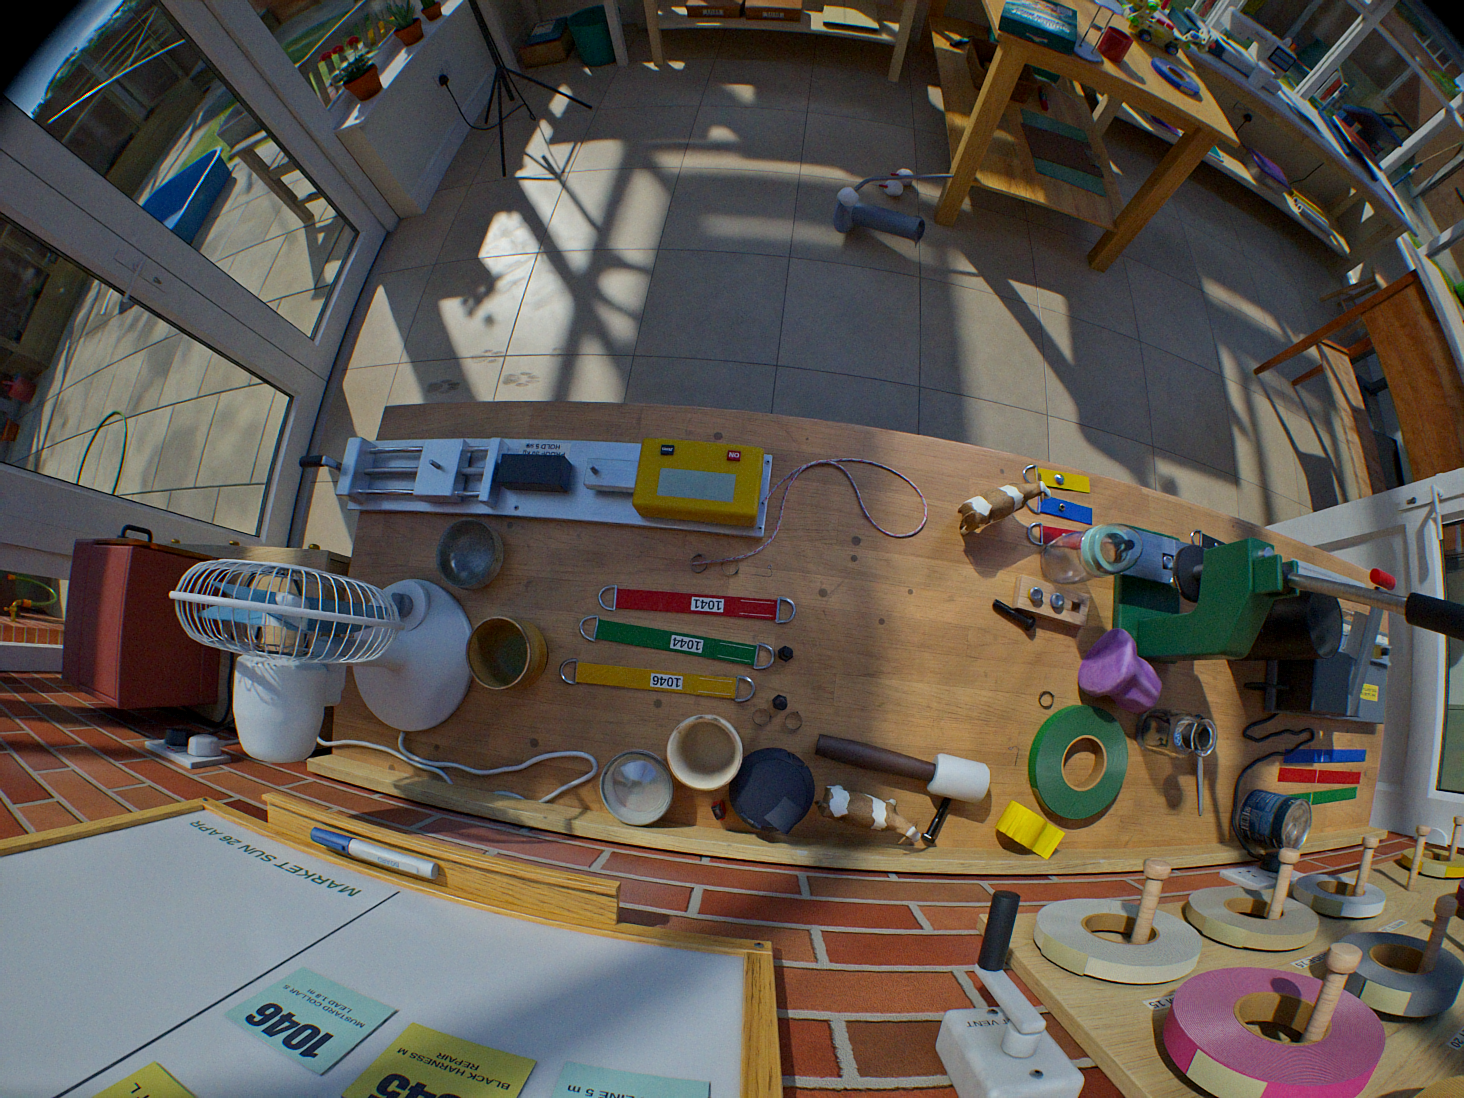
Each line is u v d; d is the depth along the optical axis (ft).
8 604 3.615
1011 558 2.391
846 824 2.353
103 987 0.419
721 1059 0.892
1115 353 5.451
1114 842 2.344
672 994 1.107
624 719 2.369
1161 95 2.547
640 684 2.367
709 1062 0.878
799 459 2.406
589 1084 0.755
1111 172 4.720
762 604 2.373
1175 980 1.076
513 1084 0.708
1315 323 5.518
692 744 2.338
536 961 1.141
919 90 5.617
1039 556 2.392
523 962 1.123
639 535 2.396
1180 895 1.827
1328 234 4.810
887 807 2.165
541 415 2.416
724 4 4.602
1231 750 2.357
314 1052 0.602
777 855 2.154
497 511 2.355
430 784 2.267
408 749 2.364
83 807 0.946
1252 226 5.583
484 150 5.583
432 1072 0.675
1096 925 1.425
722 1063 0.880
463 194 5.549
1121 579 2.318
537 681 2.375
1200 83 2.578
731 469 2.186
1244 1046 0.601
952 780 2.189
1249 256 5.550
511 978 1.044
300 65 2.639
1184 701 2.367
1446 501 1.932
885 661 2.376
